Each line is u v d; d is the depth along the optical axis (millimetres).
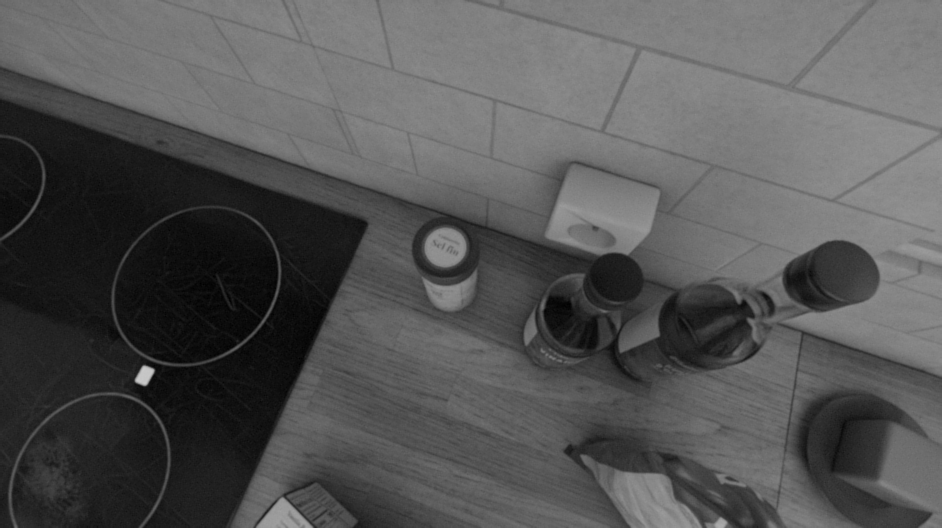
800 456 460
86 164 553
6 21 469
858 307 408
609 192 343
